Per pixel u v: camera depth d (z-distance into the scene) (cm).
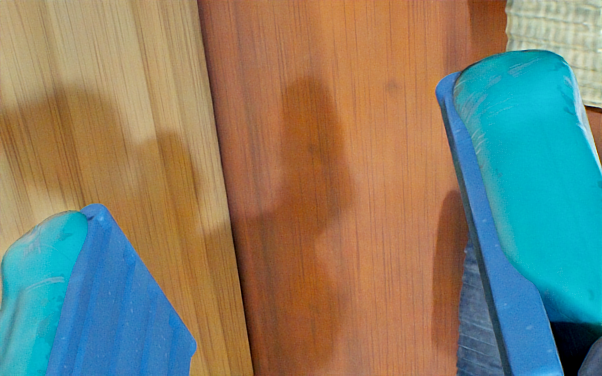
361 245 42.8
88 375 10.7
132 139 38.3
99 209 12.1
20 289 11.6
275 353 49.6
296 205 43.4
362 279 43.8
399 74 37.1
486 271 8.9
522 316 8.3
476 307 36.0
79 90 35.2
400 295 43.2
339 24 37.2
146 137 39.0
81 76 35.2
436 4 34.8
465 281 35.6
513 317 8.4
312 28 37.9
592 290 8.2
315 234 43.8
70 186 36.1
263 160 42.9
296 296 46.6
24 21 32.4
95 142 36.6
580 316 8.2
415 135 38.3
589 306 8.1
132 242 39.9
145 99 38.3
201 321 45.5
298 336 48.0
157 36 38.0
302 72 39.3
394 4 35.6
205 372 46.8
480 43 34.8
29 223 34.8
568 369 9.1
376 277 43.4
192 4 39.3
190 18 39.4
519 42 29.9
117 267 12.0
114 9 35.7
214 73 41.6
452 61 35.7
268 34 39.1
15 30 32.1
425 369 44.9
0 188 33.3
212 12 39.9
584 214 8.9
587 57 29.0
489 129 10.0
